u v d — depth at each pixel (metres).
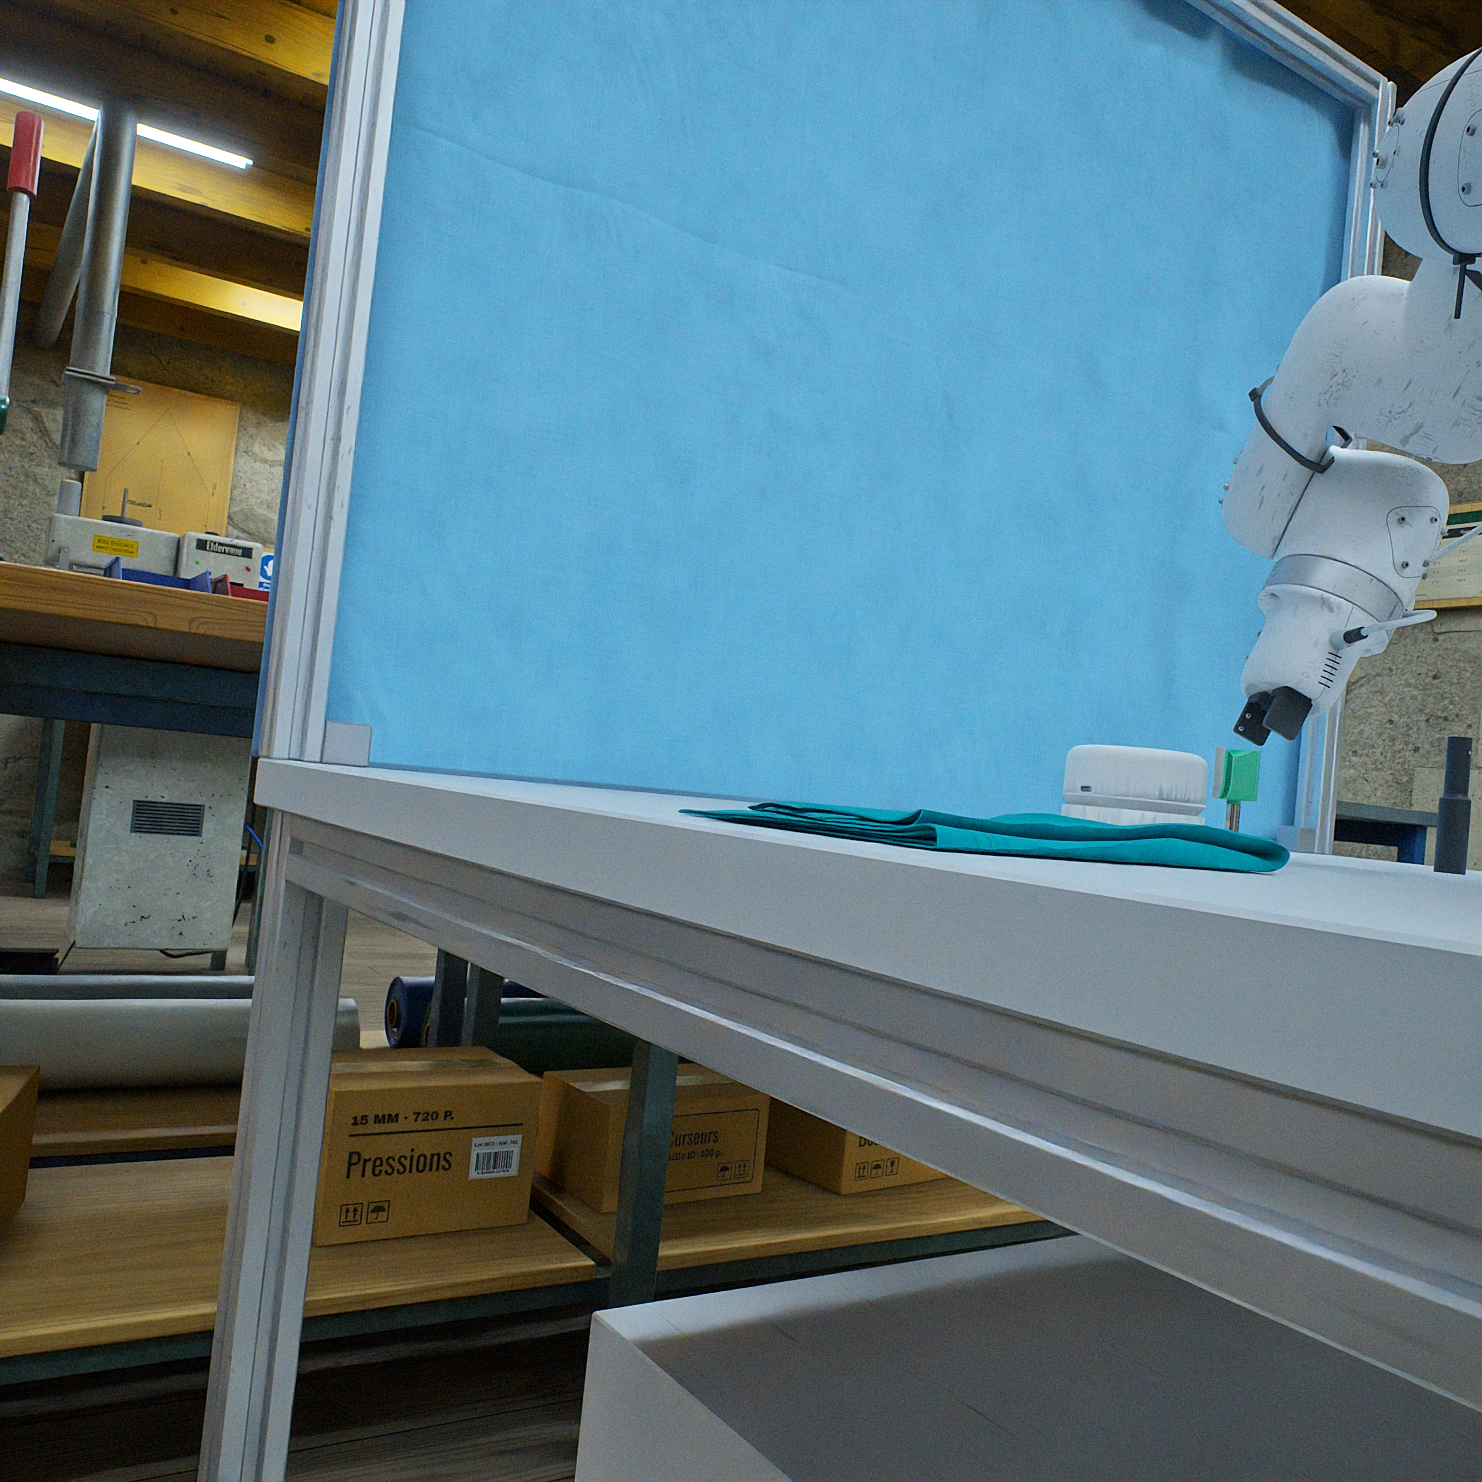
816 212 1.047
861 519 1.078
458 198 0.883
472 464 0.899
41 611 1.124
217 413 6.483
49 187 5.064
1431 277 0.681
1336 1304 0.214
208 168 4.742
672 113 0.971
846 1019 0.326
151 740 3.946
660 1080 1.495
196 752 4.015
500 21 0.898
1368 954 0.206
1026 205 1.180
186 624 1.186
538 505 0.919
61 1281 1.340
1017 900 0.269
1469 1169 0.199
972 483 1.155
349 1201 1.516
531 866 0.465
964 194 1.140
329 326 0.798
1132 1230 0.249
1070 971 0.255
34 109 4.443
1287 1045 0.215
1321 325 0.719
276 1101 0.773
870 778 1.094
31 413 6.083
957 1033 0.294
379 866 0.634
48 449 6.123
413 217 0.863
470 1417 1.543
